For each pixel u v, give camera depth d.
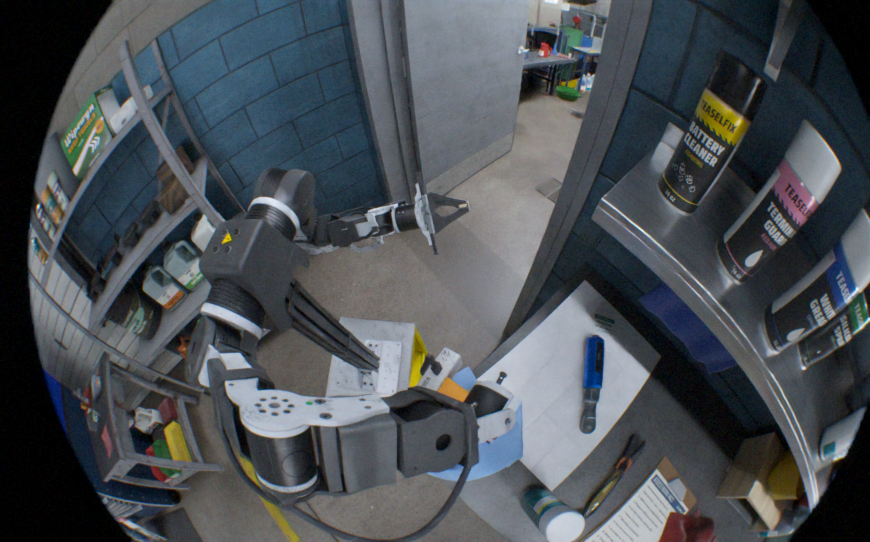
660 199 0.264
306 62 0.936
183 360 1.229
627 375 0.516
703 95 0.161
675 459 0.378
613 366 0.531
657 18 0.214
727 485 0.260
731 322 0.177
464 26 1.123
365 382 0.869
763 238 0.147
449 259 1.746
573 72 3.208
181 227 0.919
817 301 0.083
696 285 0.205
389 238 1.842
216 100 0.727
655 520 0.291
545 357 0.554
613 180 0.494
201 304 0.871
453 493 0.181
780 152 0.165
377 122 1.277
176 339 0.952
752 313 0.176
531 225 1.904
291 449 0.133
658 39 0.240
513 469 0.423
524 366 0.544
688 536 0.204
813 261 0.155
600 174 0.511
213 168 0.919
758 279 0.199
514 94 1.870
